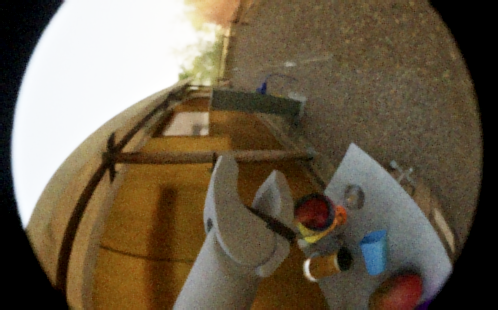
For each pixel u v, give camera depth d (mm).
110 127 667
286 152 1332
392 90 514
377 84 624
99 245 338
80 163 319
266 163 1493
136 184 912
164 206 832
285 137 2010
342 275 243
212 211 105
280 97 1492
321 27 989
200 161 1102
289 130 1903
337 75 995
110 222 551
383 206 193
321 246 368
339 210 303
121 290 238
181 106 2894
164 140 1568
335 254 239
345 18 654
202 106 3040
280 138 2107
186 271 509
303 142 1608
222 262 83
